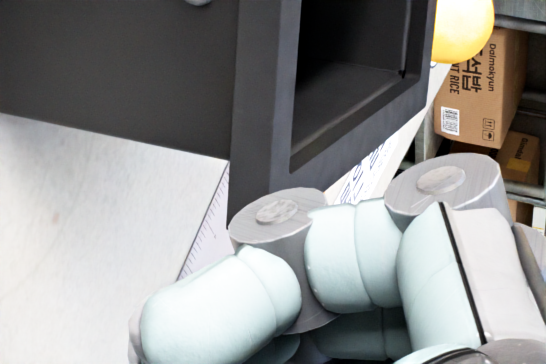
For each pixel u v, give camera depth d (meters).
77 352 0.504
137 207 0.531
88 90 0.394
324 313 0.170
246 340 0.162
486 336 0.127
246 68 0.351
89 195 0.489
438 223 0.150
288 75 0.357
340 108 0.444
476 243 0.148
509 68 3.308
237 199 0.364
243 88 0.354
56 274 0.476
